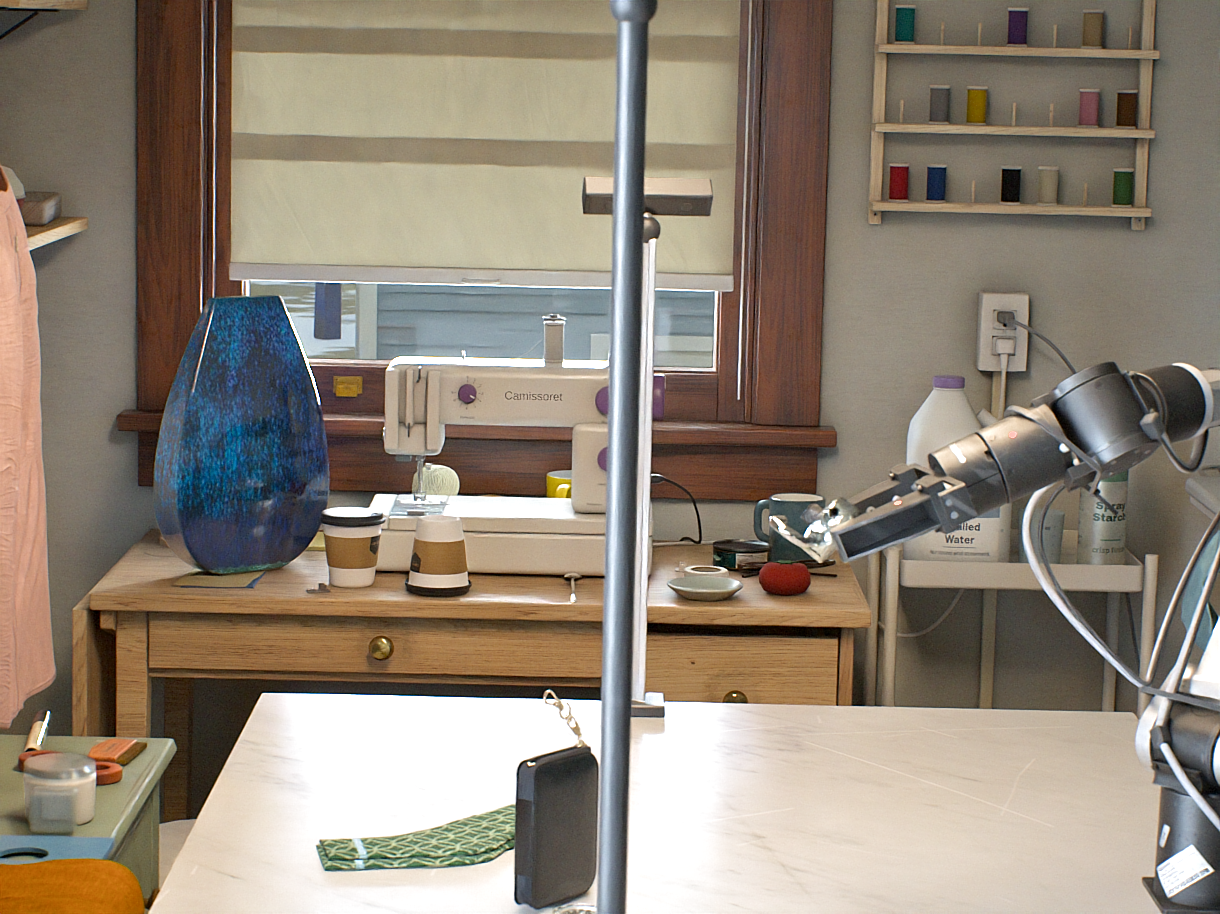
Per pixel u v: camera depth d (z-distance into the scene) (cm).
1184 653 229.0
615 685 171.8
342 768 263.7
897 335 437.6
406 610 387.7
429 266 437.3
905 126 426.6
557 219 436.3
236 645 391.5
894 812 253.1
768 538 424.6
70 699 445.8
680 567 412.4
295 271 436.6
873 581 437.7
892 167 429.1
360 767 264.2
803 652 391.4
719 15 432.2
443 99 433.9
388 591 393.3
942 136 433.4
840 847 241.7
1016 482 211.3
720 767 267.3
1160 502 441.2
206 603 387.6
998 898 228.3
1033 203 434.8
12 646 316.9
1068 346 437.8
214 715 446.1
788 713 289.4
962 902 227.0
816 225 433.4
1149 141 433.4
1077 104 432.7
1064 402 213.1
